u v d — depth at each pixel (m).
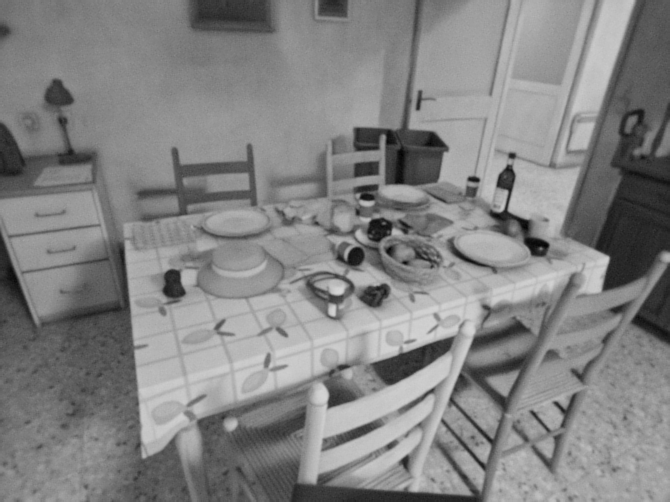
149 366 0.929
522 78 5.533
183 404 0.933
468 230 1.667
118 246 2.774
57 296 2.149
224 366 0.943
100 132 2.441
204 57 2.510
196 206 2.890
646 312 2.307
